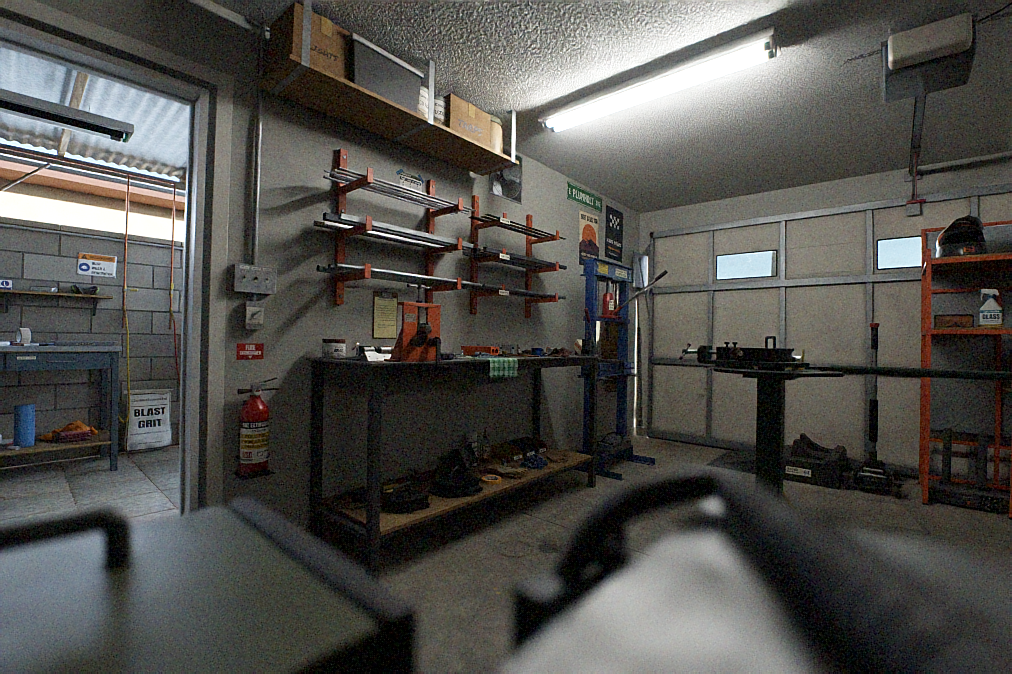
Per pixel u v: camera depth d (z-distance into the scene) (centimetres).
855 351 355.3
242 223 190.3
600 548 29.9
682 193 412.0
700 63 210.3
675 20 188.3
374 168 238.5
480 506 268.6
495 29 196.6
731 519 26.1
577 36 199.8
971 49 169.8
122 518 33.3
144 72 163.8
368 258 236.4
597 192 414.2
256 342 195.1
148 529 39.9
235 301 188.6
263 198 196.6
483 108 265.8
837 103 248.8
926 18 179.1
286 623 27.4
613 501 27.7
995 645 10.1
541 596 24.9
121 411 366.9
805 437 352.2
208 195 185.4
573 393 385.7
